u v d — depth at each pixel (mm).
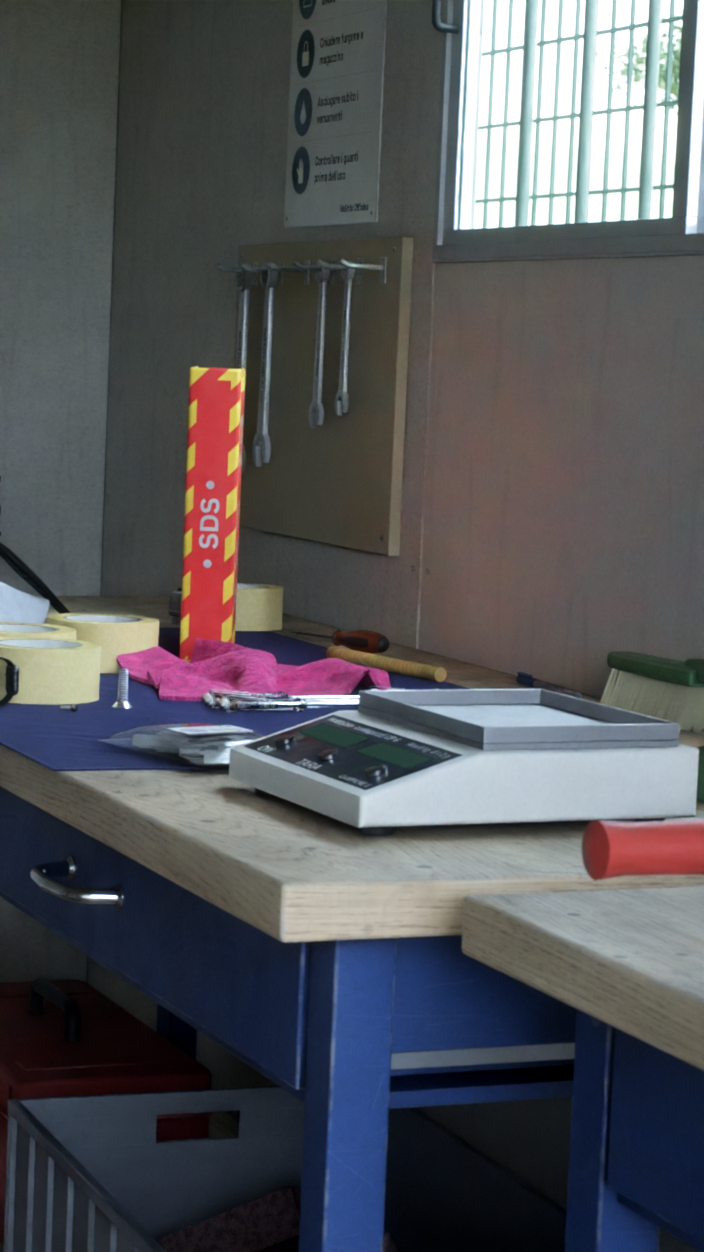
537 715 2218
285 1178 3032
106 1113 2955
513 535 3113
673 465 2791
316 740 2162
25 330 4341
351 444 3485
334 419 3534
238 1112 3011
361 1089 1901
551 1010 1962
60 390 4372
